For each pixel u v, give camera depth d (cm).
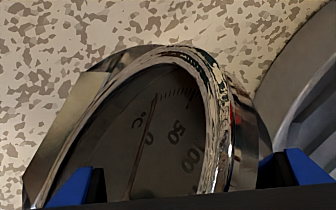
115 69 21.7
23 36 27.0
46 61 27.8
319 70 29.1
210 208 8.6
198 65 17.6
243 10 29.2
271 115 30.5
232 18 29.3
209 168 15.8
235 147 16.0
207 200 8.8
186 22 28.7
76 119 21.5
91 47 28.1
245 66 30.7
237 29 29.6
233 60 30.3
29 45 27.3
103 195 17.7
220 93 16.6
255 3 29.2
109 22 27.8
